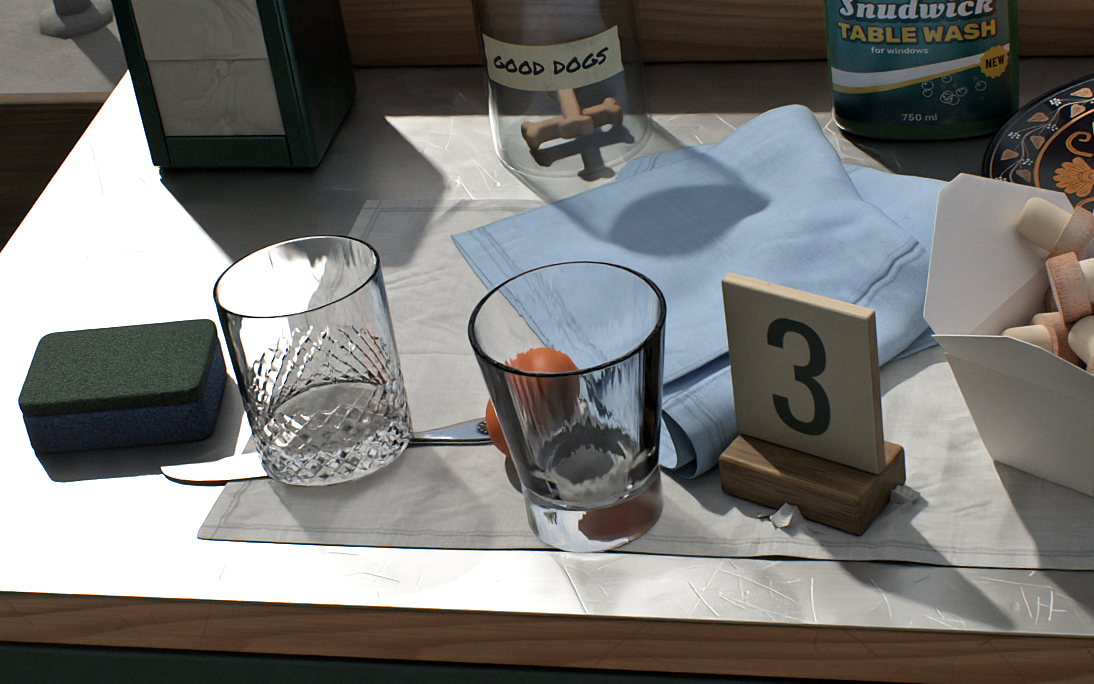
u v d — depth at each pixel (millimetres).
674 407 1146
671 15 1481
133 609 1152
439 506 1169
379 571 1136
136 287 1369
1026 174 1317
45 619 1168
